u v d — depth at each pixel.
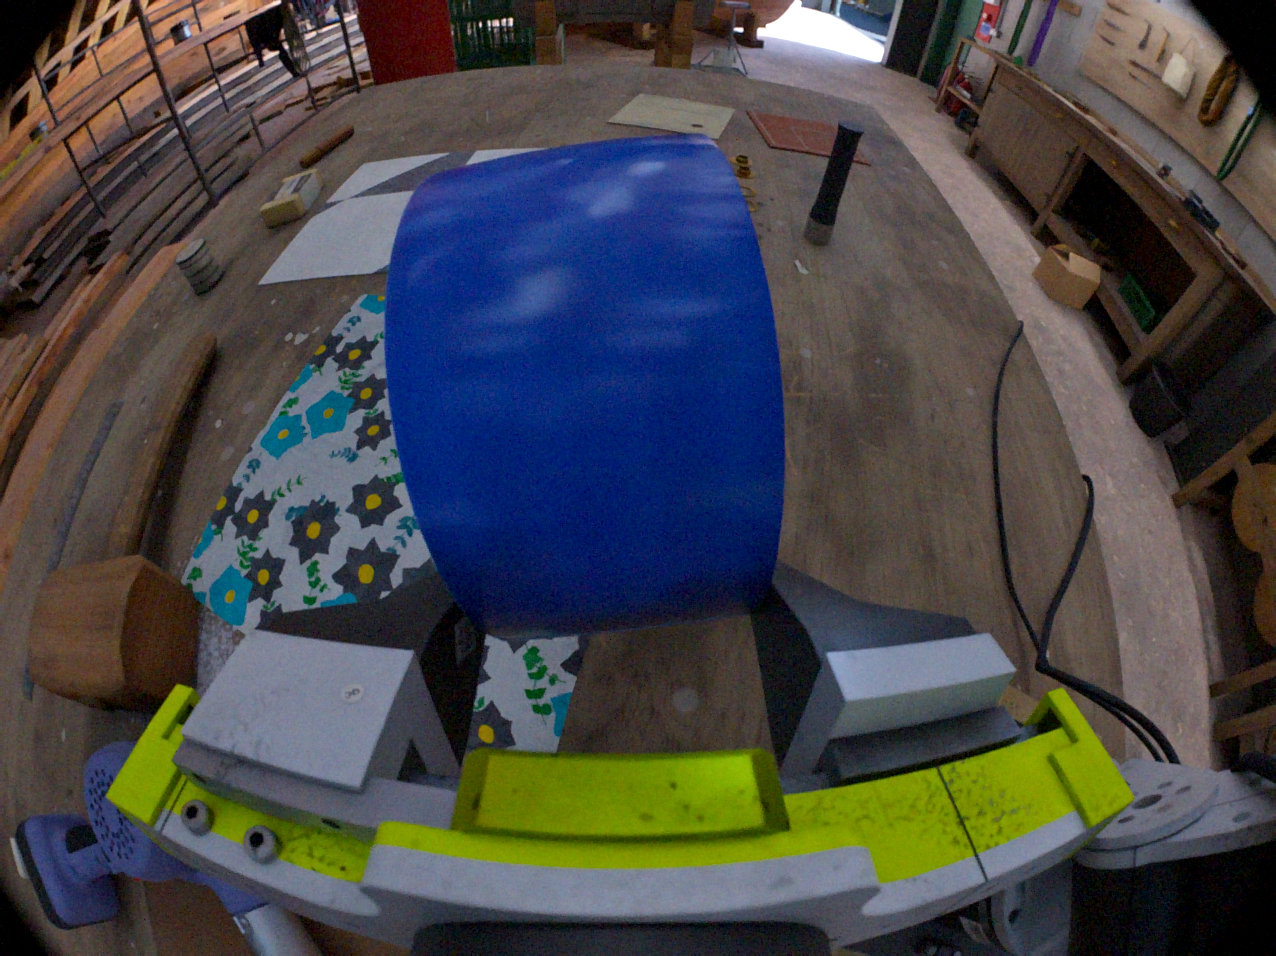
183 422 0.305
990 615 0.256
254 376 0.326
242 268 0.402
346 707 0.064
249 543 0.260
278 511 0.271
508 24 1.848
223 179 2.031
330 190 0.471
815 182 0.484
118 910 0.118
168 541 0.257
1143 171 1.066
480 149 0.501
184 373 0.294
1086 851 0.077
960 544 0.278
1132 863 0.058
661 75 0.673
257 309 0.366
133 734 0.190
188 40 1.503
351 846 0.052
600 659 0.243
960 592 0.263
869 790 0.063
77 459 0.285
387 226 0.417
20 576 0.221
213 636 0.231
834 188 0.361
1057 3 1.378
